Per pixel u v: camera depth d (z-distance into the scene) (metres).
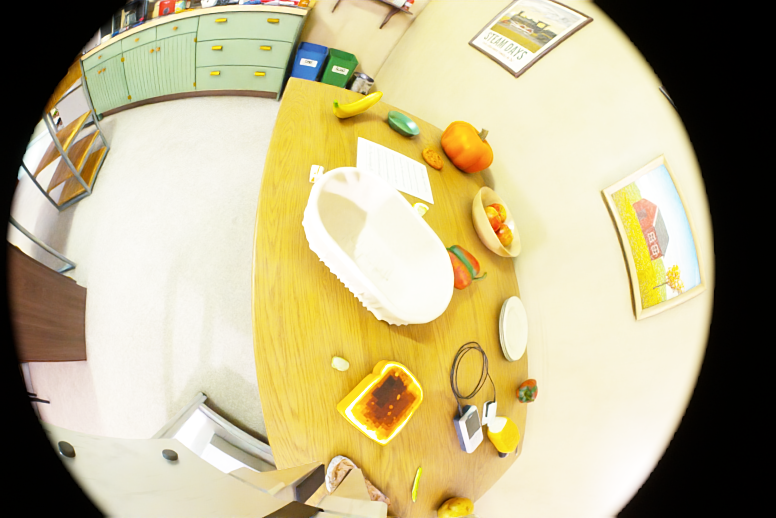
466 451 0.298
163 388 0.559
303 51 0.981
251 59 0.845
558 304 0.470
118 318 0.518
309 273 0.299
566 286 0.446
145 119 0.729
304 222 0.266
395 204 0.311
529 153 0.525
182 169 0.866
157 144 0.787
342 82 1.369
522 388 0.424
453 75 0.760
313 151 0.369
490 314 0.464
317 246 0.255
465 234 0.505
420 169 0.502
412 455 0.271
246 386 0.767
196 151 0.930
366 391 0.260
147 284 0.658
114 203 0.586
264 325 0.250
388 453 0.257
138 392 0.468
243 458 0.490
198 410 0.525
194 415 0.508
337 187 0.293
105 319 0.463
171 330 0.673
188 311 0.742
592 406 0.253
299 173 0.340
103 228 0.528
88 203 0.444
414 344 0.340
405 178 0.459
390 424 0.257
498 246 0.458
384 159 0.449
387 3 0.658
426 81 0.968
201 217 0.878
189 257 0.805
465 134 0.509
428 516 0.222
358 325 0.308
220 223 0.922
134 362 0.511
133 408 0.411
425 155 0.527
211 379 0.701
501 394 0.414
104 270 0.510
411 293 0.345
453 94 0.802
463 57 0.649
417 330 0.351
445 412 0.326
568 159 0.383
